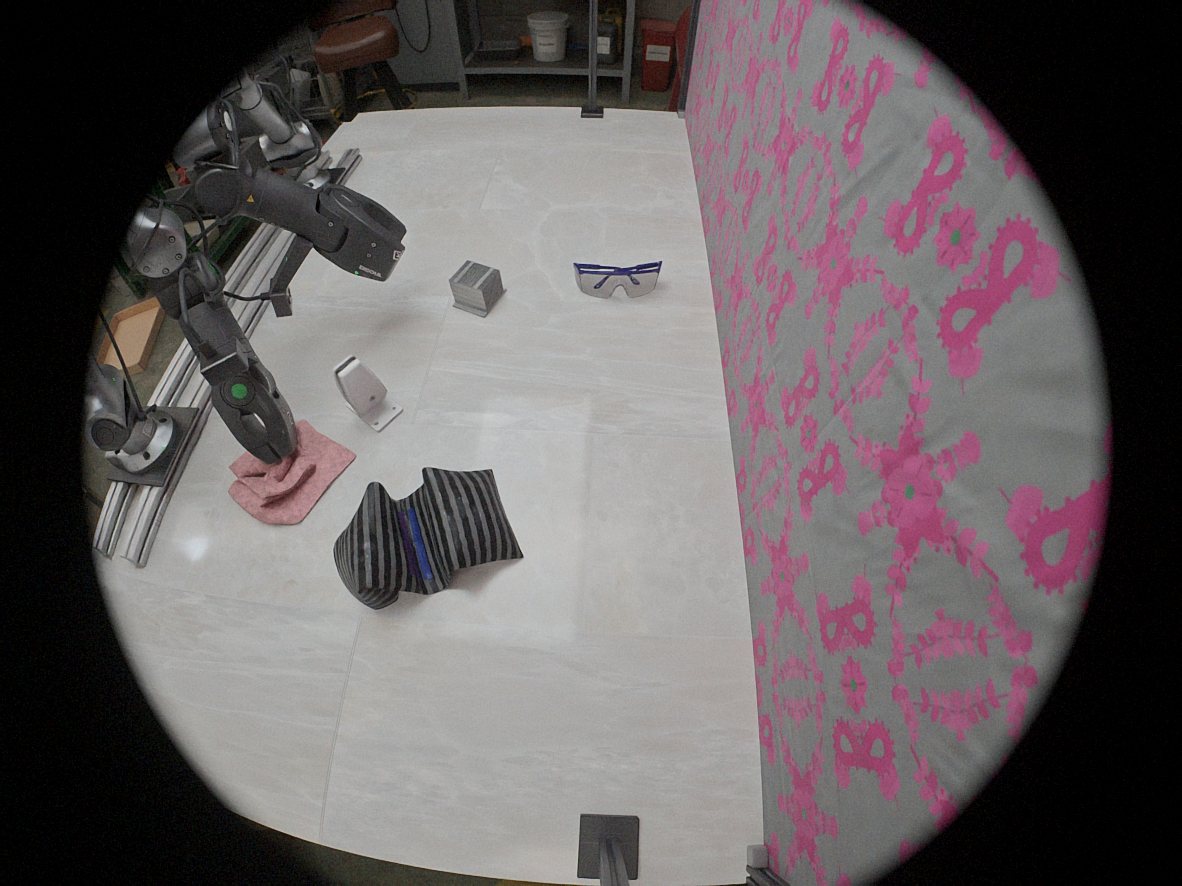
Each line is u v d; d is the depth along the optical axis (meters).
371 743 0.449
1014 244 0.178
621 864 0.333
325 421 0.650
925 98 0.229
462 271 0.737
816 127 0.385
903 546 0.261
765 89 0.519
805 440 0.409
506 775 0.440
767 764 0.430
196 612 0.505
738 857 0.402
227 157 0.440
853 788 0.278
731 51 0.670
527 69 2.768
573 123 1.118
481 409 0.665
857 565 0.311
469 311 0.759
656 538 0.572
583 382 0.693
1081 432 0.145
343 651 0.495
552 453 0.630
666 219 0.905
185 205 0.454
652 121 1.133
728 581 0.546
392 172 0.994
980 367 0.205
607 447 0.637
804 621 0.386
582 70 2.757
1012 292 0.183
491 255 0.838
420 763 0.442
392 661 0.493
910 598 0.250
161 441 0.570
